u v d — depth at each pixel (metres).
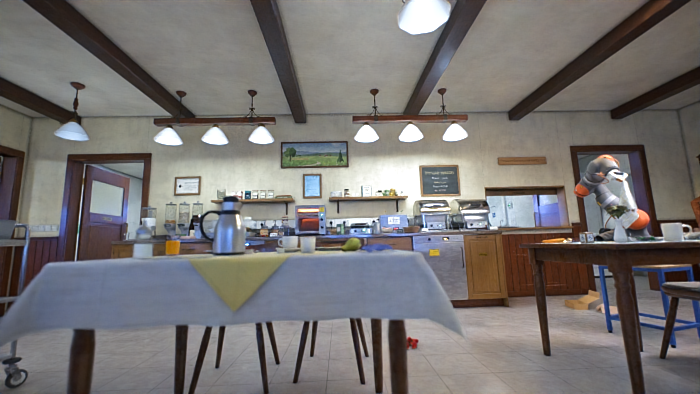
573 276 4.260
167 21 2.584
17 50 2.896
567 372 1.792
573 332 2.547
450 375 1.798
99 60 3.084
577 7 2.561
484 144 4.517
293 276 0.975
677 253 1.514
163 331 2.952
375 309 0.970
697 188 4.471
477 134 4.536
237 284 0.950
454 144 4.500
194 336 2.752
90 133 4.332
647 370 1.788
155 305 0.948
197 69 3.288
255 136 3.786
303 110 4.146
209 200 4.254
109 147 4.313
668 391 1.541
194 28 2.675
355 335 1.800
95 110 4.172
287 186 4.321
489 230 3.693
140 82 3.253
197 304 0.959
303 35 2.805
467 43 2.986
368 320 3.145
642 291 4.333
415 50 3.072
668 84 3.838
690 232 1.625
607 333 2.494
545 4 2.518
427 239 3.634
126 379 1.874
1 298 1.773
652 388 1.575
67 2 2.346
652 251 1.511
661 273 2.197
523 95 4.100
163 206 4.219
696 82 3.601
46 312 0.923
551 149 4.543
